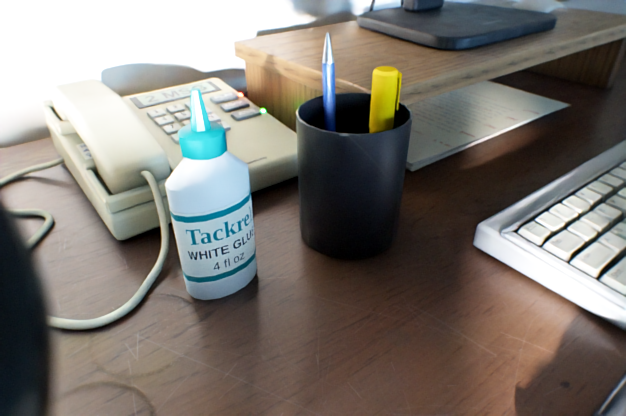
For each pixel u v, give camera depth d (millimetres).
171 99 498
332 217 315
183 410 233
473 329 276
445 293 302
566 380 245
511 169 448
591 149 484
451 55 451
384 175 299
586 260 289
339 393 240
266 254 340
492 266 325
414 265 327
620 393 221
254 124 463
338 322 282
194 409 233
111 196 335
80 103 391
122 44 561
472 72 418
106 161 339
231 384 246
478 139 494
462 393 239
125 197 337
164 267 329
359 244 325
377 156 288
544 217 326
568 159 465
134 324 283
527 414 228
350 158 287
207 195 258
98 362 259
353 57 450
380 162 291
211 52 633
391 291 305
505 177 435
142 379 249
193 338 273
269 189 422
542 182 426
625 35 582
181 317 287
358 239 323
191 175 253
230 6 620
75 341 272
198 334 276
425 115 543
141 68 587
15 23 489
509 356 259
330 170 296
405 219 377
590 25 563
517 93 606
